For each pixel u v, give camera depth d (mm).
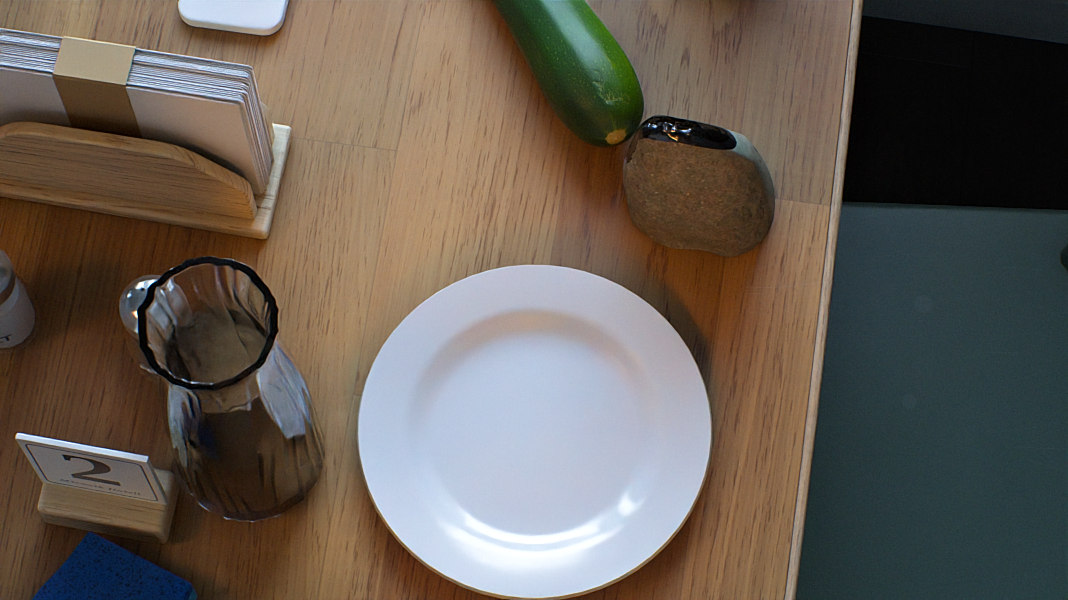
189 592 1387
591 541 1407
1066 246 1776
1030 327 1766
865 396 1750
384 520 1407
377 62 1521
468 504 1421
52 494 1404
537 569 1399
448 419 1438
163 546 1421
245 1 1525
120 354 1460
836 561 1710
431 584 1413
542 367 1449
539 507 1421
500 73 1519
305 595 1411
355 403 1449
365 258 1479
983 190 2296
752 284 1472
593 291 1453
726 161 1396
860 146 2311
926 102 2326
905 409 1747
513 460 1430
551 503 1421
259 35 1528
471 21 1530
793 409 1447
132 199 1478
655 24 1529
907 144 2312
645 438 1433
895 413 1746
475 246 1481
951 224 1793
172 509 1418
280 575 1415
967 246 1787
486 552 1404
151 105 1388
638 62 1521
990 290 1776
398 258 1479
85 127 1431
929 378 1754
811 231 1483
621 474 1427
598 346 1451
